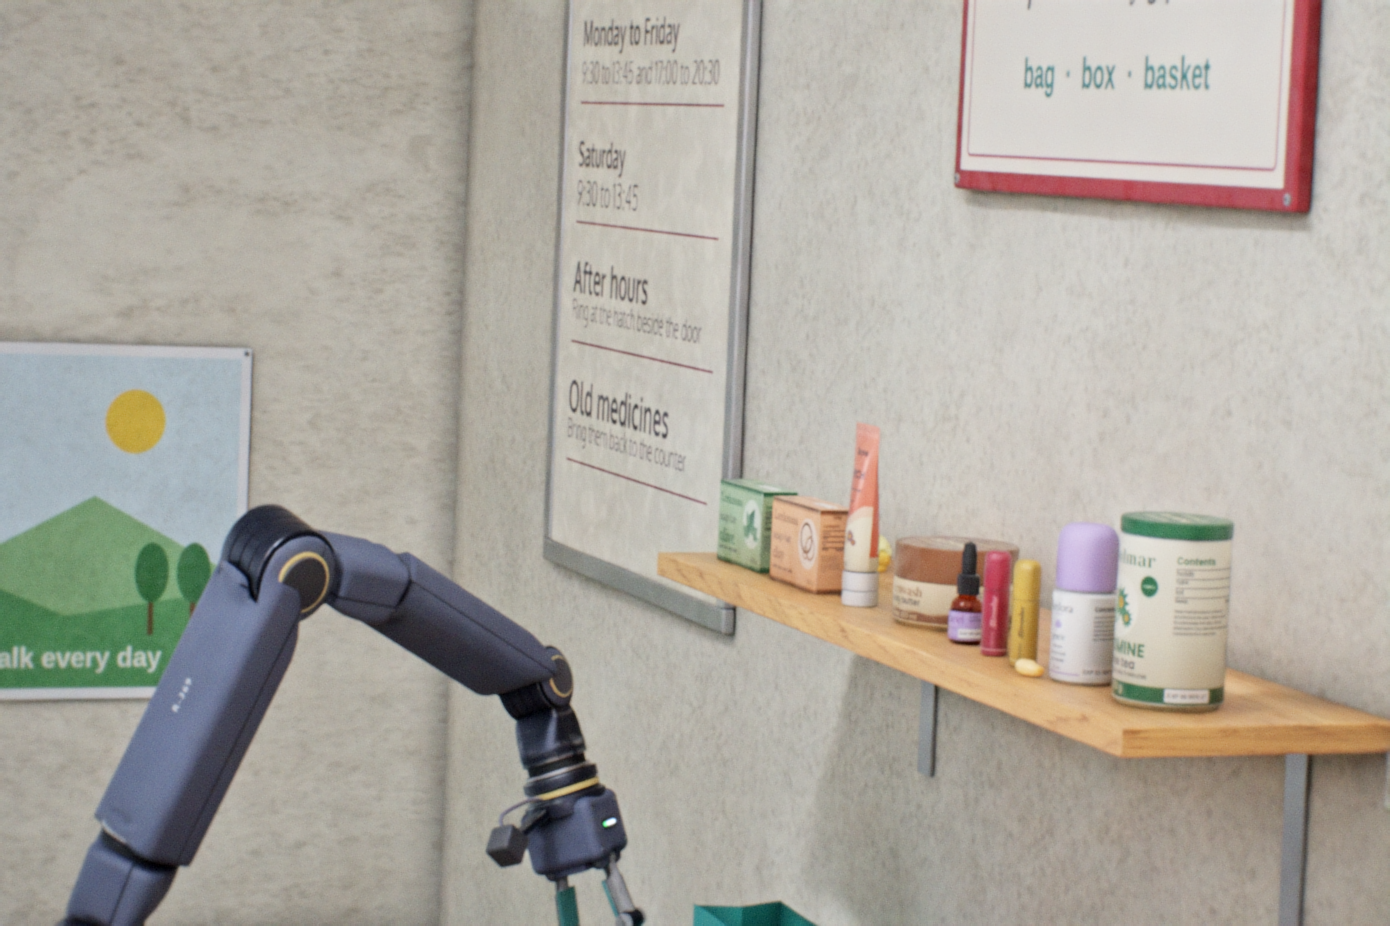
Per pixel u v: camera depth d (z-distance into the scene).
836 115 2.989
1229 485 2.341
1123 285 2.488
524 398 3.803
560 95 3.699
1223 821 2.343
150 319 3.894
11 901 3.893
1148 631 2.122
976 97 2.689
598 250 3.543
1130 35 2.451
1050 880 2.585
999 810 2.669
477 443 3.965
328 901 4.035
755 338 3.160
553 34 3.724
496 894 3.875
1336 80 2.219
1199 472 2.380
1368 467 2.177
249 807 3.989
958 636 2.367
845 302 2.965
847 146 2.965
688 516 3.287
